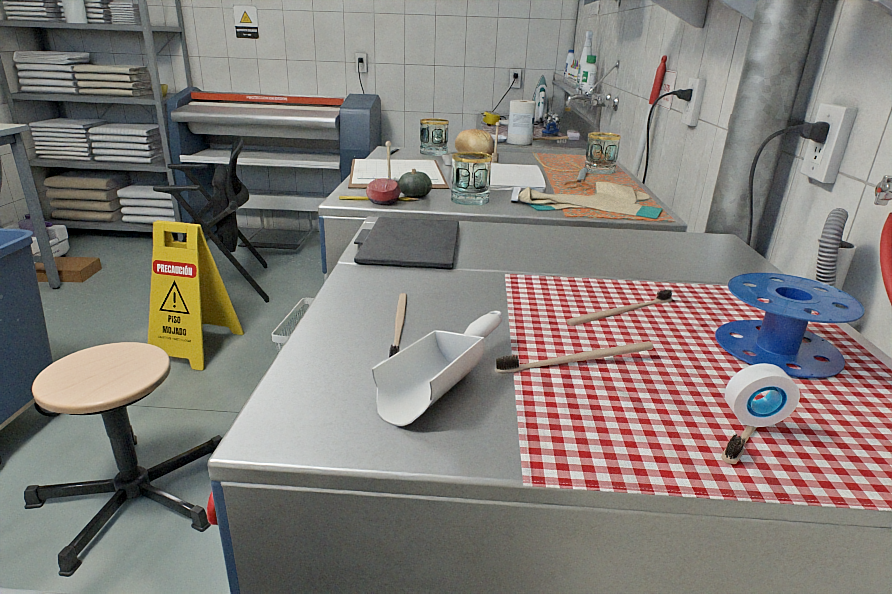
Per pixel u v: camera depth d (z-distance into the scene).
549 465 0.468
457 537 0.476
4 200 3.669
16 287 1.910
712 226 1.127
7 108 3.653
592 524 0.461
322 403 0.537
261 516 0.480
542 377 0.589
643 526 0.459
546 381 0.583
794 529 0.450
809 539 0.453
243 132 3.687
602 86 2.744
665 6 1.496
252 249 3.558
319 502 0.470
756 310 0.756
